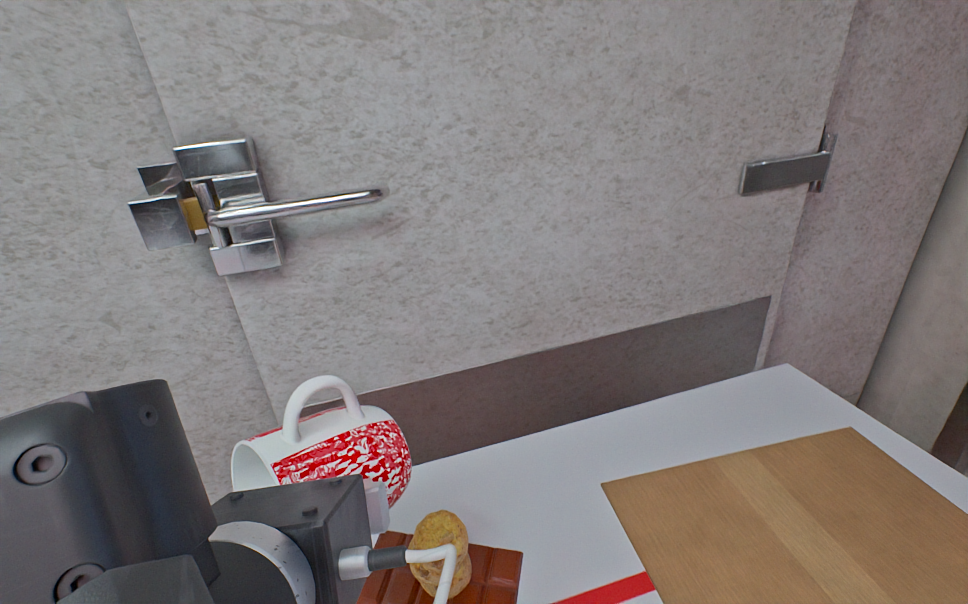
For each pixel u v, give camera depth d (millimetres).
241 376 766
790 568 427
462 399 818
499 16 576
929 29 842
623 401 934
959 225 1033
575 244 748
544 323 799
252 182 547
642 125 691
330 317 687
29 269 617
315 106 563
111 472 103
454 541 415
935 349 1124
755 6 660
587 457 568
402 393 778
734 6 652
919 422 1190
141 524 109
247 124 552
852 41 810
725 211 802
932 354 1132
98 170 591
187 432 782
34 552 85
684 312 878
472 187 661
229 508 206
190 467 131
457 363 785
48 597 85
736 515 478
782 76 720
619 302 824
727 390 652
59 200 593
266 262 592
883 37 823
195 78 519
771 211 831
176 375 734
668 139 713
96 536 90
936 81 897
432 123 609
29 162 569
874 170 953
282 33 523
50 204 592
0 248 598
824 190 939
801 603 400
